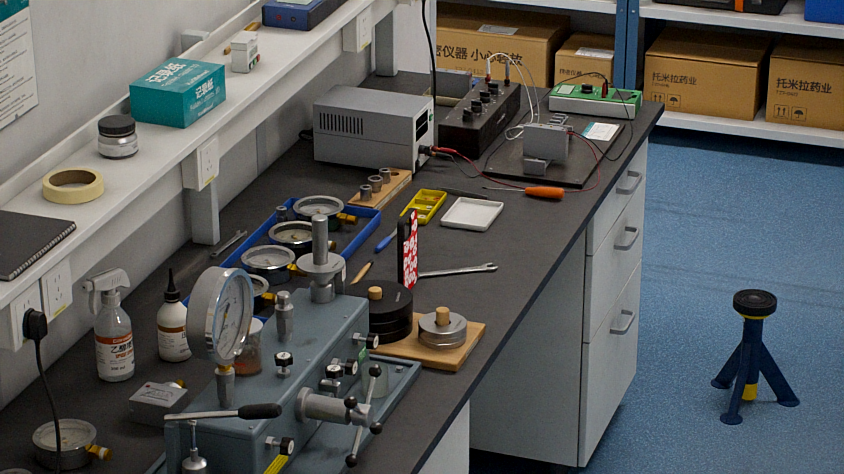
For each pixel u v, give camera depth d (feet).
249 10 13.447
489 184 14.412
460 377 11.810
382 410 11.315
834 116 21.658
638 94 15.674
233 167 14.148
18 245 10.173
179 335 11.902
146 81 11.790
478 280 12.989
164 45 12.821
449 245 13.475
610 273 15.439
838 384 17.395
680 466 16.168
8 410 11.465
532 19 23.112
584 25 23.537
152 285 12.930
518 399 15.524
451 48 22.845
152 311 12.595
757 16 21.368
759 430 16.685
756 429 16.700
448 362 11.859
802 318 18.533
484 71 22.822
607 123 15.381
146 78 11.836
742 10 21.449
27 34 11.110
